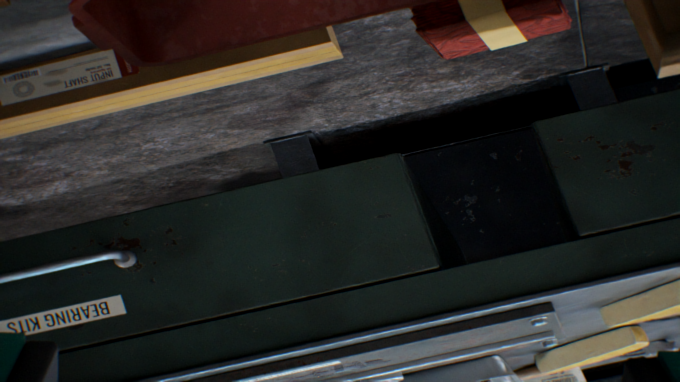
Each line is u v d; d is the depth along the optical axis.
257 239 1.885
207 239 1.893
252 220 1.892
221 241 1.890
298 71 3.505
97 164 3.850
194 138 3.807
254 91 3.573
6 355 0.115
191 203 1.907
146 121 3.622
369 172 1.890
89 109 2.567
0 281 1.868
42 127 2.606
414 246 1.860
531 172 3.861
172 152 3.876
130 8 2.305
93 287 1.895
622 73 3.982
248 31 2.304
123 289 1.890
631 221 1.836
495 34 2.474
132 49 2.261
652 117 1.864
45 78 2.544
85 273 1.901
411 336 1.852
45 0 2.331
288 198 1.894
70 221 4.271
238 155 4.004
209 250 1.889
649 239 1.828
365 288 1.855
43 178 3.871
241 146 3.939
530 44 3.636
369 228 1.872
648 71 4.008
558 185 1.859
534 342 2.029
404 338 1.852
